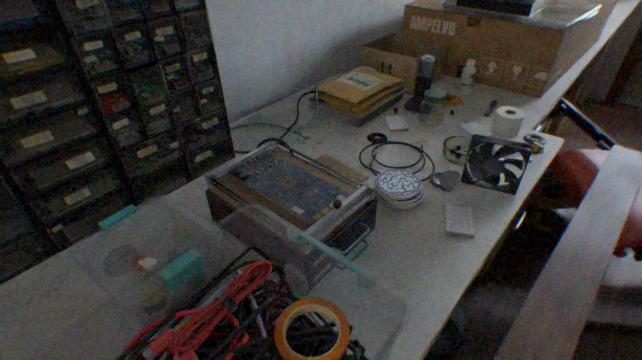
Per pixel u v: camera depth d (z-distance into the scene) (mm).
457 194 851
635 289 1516
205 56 815
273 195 683
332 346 434
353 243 649
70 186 768
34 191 667
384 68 1355
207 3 967
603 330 1378
